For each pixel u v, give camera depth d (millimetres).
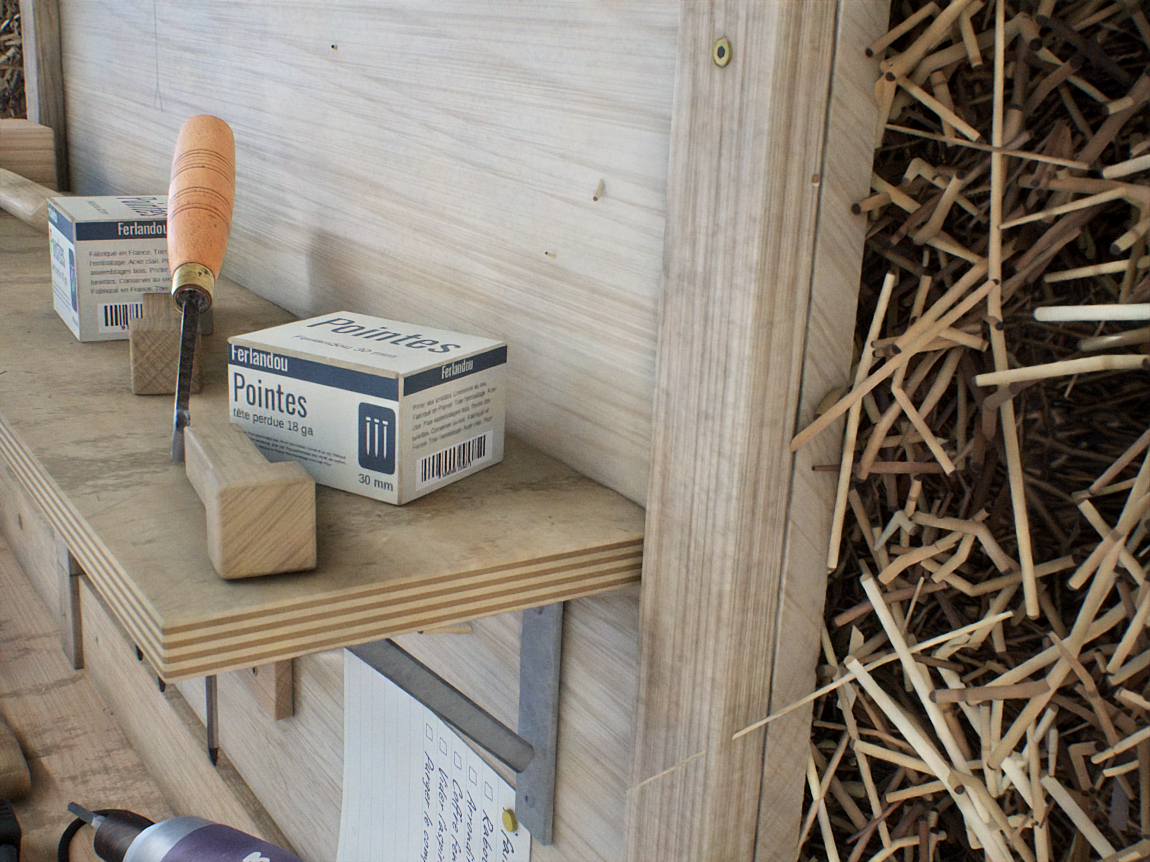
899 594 416
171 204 610
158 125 893
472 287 559
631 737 459
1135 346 374
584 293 489
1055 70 369
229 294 766
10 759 1025
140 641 389
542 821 552
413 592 406
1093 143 351
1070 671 372
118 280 646
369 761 712
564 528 448
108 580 413
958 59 373
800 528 413
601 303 481
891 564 418
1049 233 363
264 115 732
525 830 574
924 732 406
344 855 750
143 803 1037
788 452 401
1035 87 382
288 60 695
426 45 568
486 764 597
